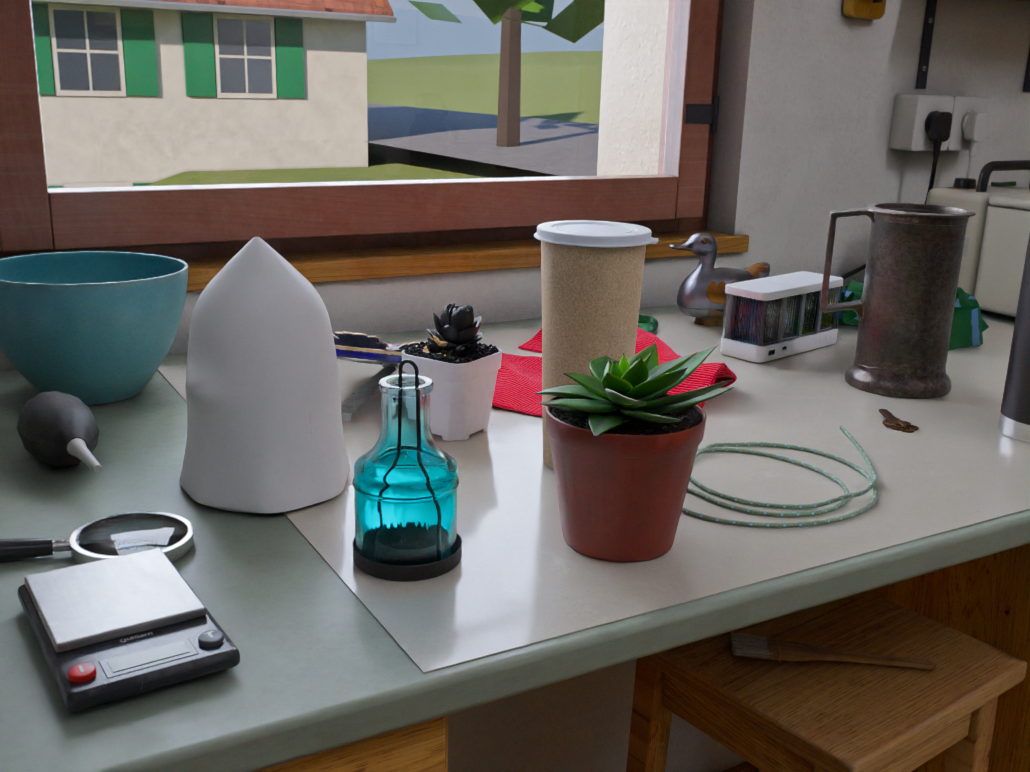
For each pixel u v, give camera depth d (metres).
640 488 0.658
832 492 0.811
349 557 0.679
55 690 0.527
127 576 0.604
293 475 0.739
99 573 0.607
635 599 0.635
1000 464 0.883
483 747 1.543
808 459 0.881
